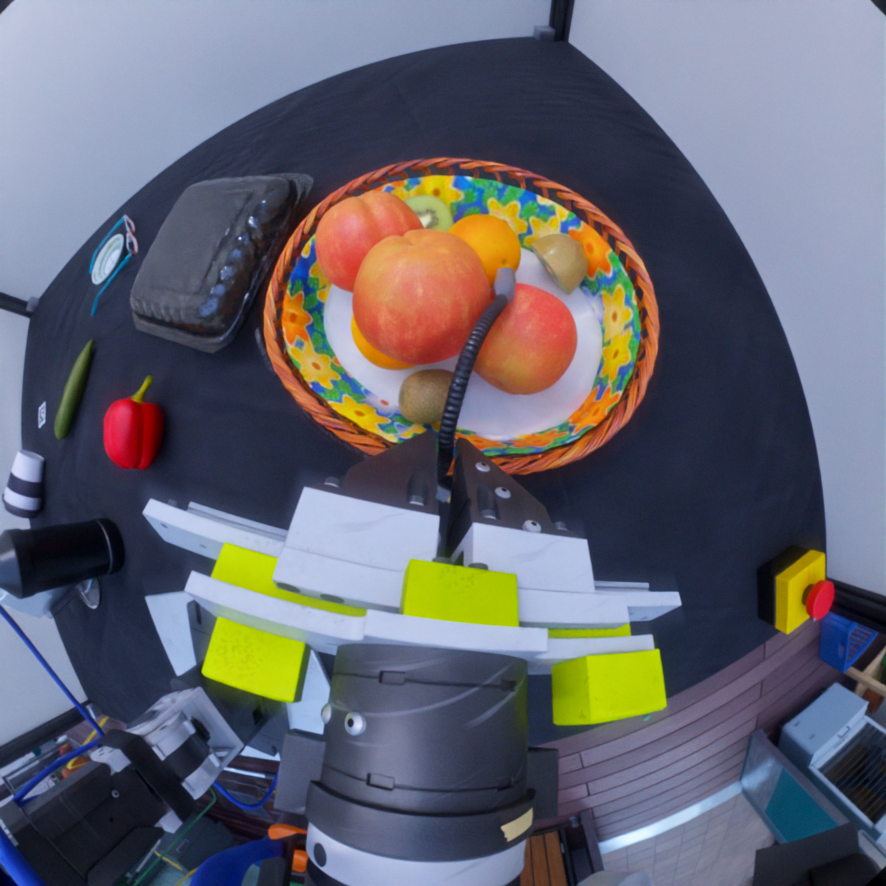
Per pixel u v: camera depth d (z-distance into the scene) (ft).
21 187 0.601
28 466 1.080
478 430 0.931
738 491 0.879
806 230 0.582
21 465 1.039
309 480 1.023
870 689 1.982
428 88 1.082
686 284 0.931
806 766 1.734
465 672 0.218
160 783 0.370
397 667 0.219
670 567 0.895
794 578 0.673
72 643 1.169
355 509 0.321
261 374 1.061
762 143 0.551
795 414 0.858
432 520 0.335
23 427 1.311
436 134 1.055
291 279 0.840
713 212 0.925
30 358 1.343
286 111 1.162
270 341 0.785
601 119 0.991
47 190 0.773
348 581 0.269
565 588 0.315
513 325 0.668
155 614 1.041
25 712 0.609
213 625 0.971
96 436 1.163
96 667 1.133
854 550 0.643
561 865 2.337
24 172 0.545
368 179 0.814
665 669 0.868
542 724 0.902
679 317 0.930
